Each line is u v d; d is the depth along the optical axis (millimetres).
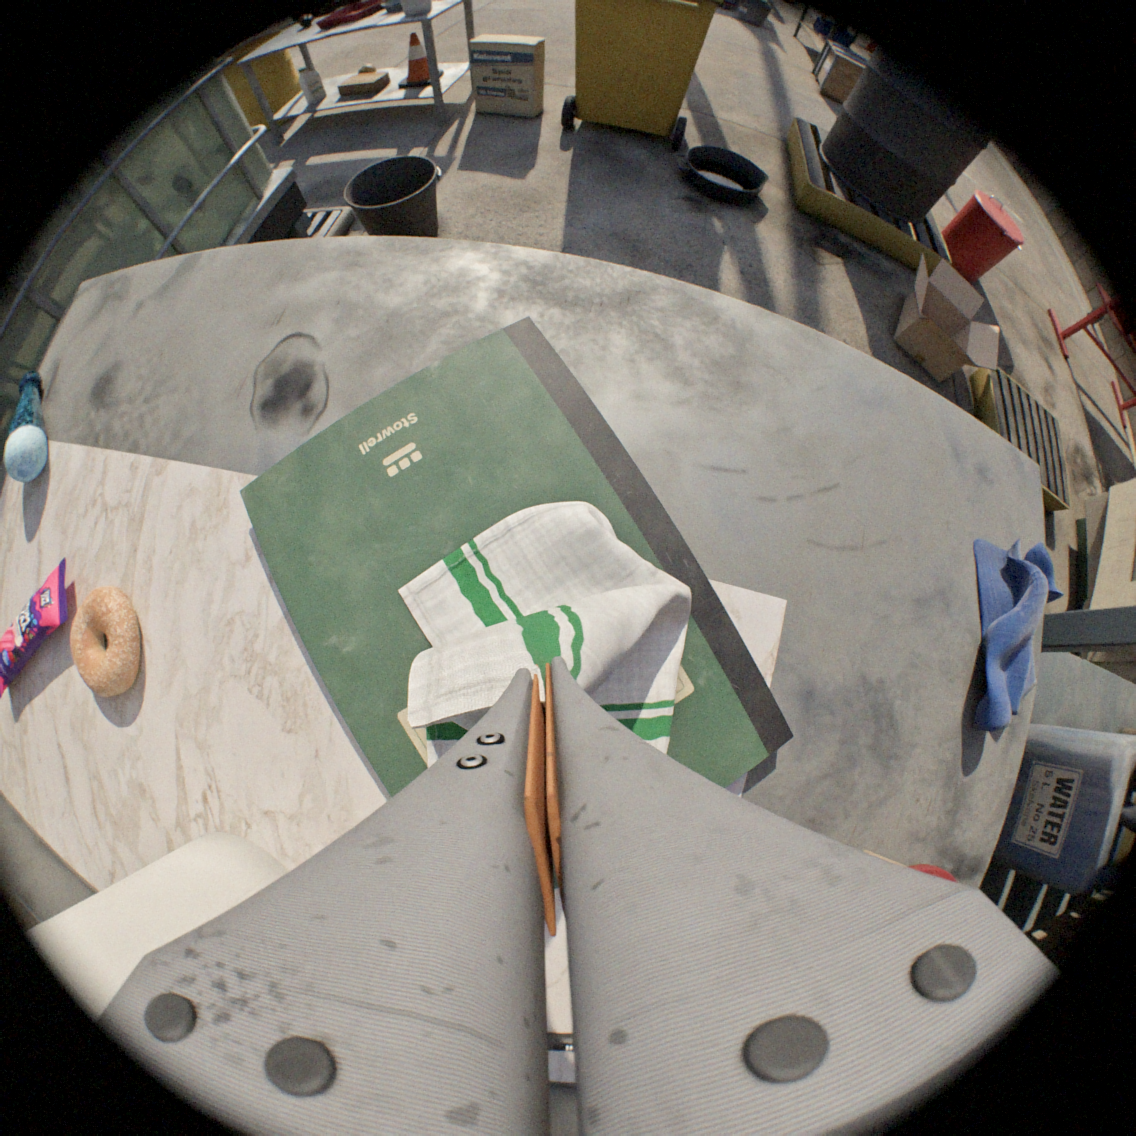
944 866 266
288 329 287
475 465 260
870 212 1191
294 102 1182
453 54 1448
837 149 1103
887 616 282
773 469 288
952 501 294
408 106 1369
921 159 845
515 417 264
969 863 266
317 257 294
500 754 58
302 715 262
